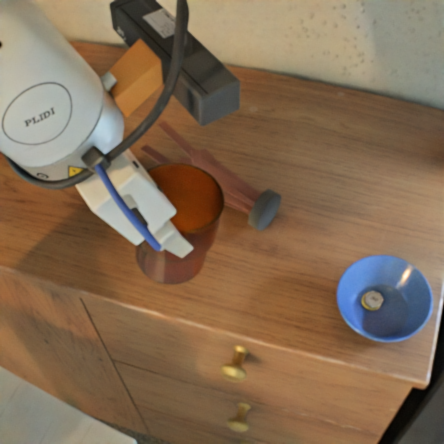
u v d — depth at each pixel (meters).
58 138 0.370
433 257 0.767
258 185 0.841
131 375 0.997
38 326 0.953
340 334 0.717
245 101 0.929
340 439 0.947
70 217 0.827
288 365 0.766
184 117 0.917
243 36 0.943
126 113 0.431
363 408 0.812
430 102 0.927
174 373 0.921
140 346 0.873
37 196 0.850
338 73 0.943
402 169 0.846
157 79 0.421
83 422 0.738
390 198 0.820
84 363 1.029
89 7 0.985
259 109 0.919
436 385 0.854
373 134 0.883
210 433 1.140
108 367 1.003
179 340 0.809
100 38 1.036
